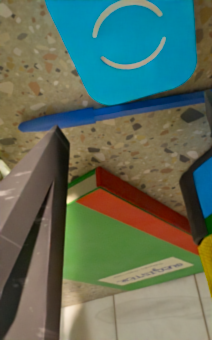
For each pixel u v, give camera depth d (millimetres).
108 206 251
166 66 137
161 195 289
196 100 177
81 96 176
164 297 580
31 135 200
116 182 247
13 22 135
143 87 147
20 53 149
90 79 140
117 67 136
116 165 239
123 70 137
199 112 196
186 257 396
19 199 78
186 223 331
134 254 366
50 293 88
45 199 94
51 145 95
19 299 89
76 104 181
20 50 148
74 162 231
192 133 214
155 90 149
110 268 408
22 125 183
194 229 229
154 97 182
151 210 276
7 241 72
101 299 671
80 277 434
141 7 114
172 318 553
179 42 128
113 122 197
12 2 128
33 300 87
